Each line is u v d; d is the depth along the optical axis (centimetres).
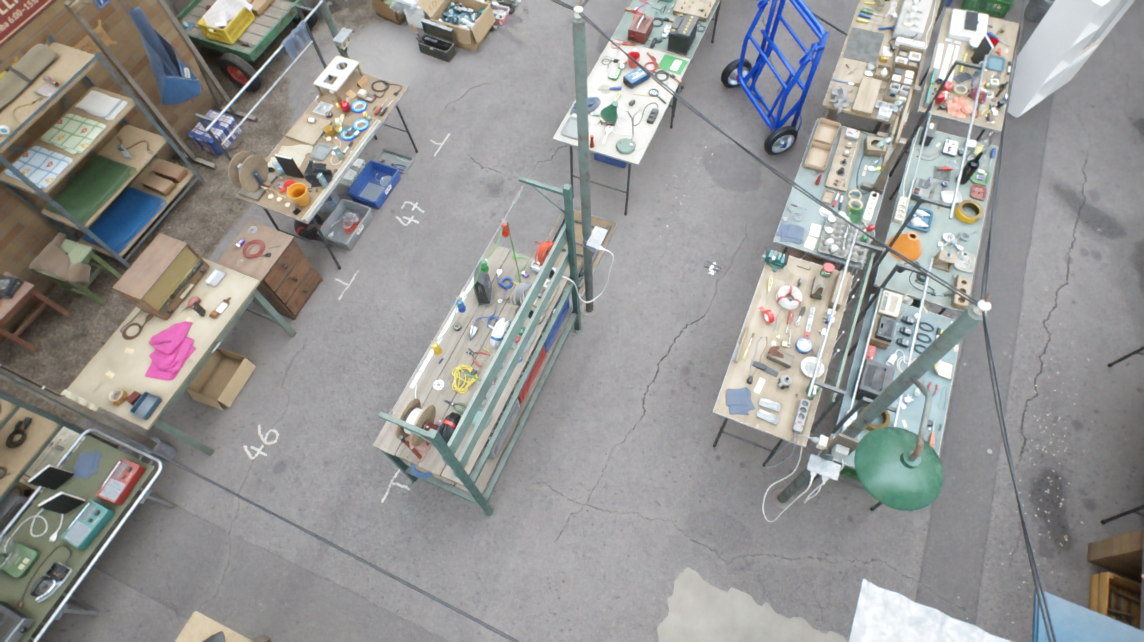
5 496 415.3
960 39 529.4
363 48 671.0
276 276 484.4
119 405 414.4
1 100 452.5
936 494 227.5
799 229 454.3
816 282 431.1
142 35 518.1
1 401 401.6
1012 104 586.0
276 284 487.4
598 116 514.0
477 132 611.0
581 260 538.1
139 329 439.1
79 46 505.5
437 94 636.2
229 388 485.7
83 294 530.4
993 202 235.1
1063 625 248.5
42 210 516.4
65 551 407.5
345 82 528.5
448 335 425.1
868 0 545.9
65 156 485.9
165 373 423.0
